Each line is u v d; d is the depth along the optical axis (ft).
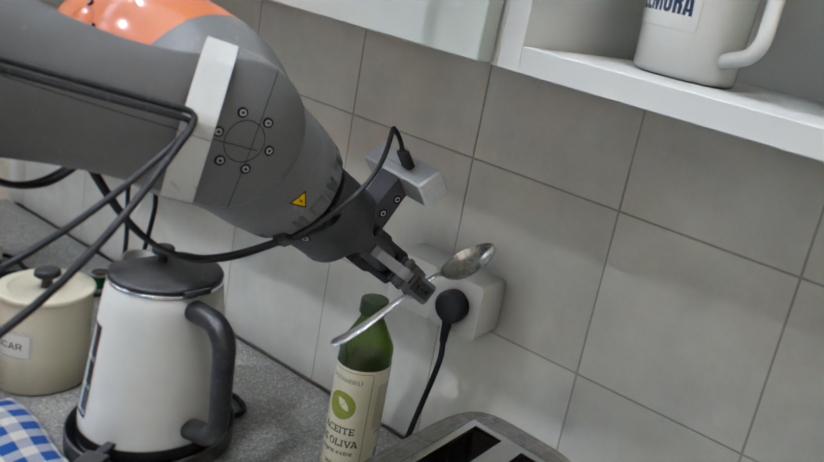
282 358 3.616
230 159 1.469
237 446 2.968
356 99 3.179
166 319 2.594
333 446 2.801
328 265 3.382
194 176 1.420
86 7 1.493
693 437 2.586
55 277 2.982
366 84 3.141
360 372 2.709
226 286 3.765
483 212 2.918
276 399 3.330
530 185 2.796
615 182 2.619
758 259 2.399
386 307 2.370
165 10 1.500
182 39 1.474
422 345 3.157
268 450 2.987
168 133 1.368
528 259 2.839
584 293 2.735
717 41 1.636
